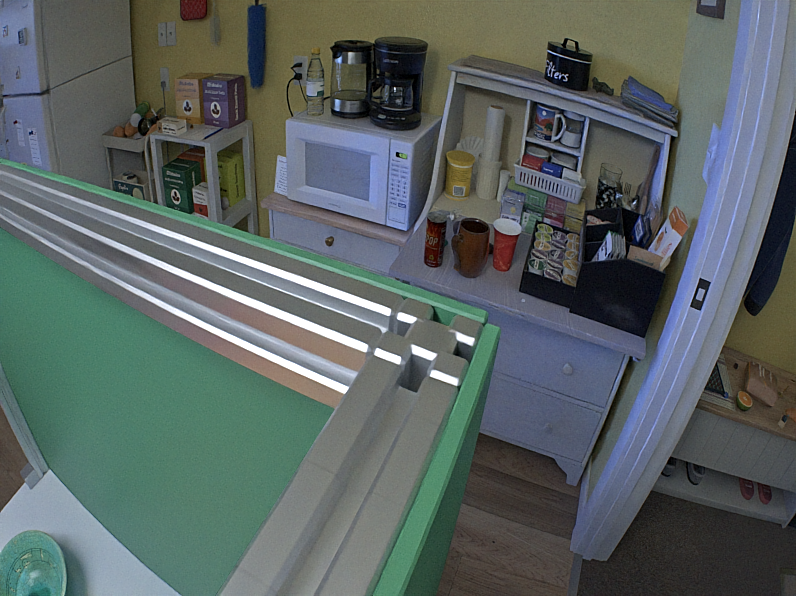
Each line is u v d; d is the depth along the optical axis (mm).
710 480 1615
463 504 1636
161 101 2256
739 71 702
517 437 1697
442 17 1566
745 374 1438
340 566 95
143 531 498
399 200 1554
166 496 383
